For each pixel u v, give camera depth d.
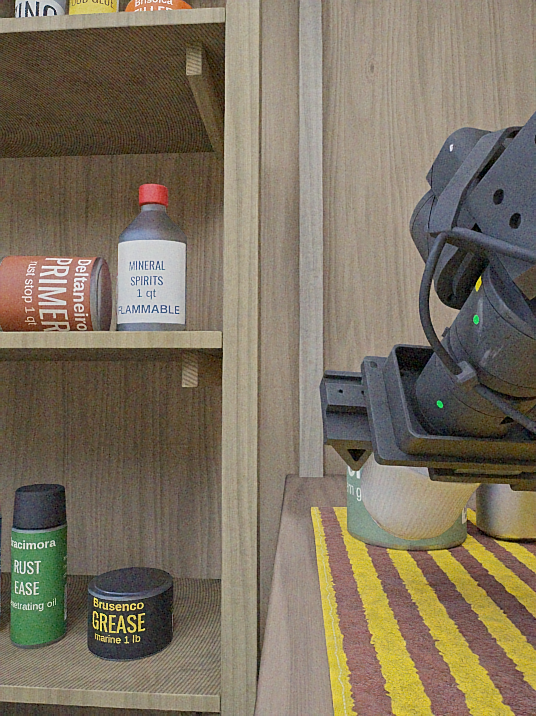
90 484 0.895
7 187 0.927
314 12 0.850
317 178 0.837
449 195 0.230
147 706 0.546
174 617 0.726
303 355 0.825
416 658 0.267
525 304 0.216
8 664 0.597
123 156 0.918
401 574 0.387
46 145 0.877
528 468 0.294
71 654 0.622
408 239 0.885
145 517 0.887
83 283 0.641
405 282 0.882
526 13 0.891
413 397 0.303
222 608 0.547
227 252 0.563
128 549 0.886
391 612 0.322
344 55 0.905
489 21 0.894
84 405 0.901
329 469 0.874
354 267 0.887
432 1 0.901
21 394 0.908
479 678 0.248
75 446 0.899
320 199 0.835
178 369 0.896
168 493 0.887
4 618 0.715
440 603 0.335
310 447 0.818
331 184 0.896
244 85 0.570
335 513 0.571
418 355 0.315
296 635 0.301
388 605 0.333
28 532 0.639
